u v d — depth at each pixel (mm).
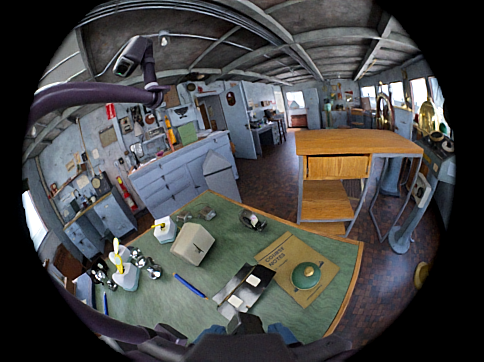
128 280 181
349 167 503
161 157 1415
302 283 170
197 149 1777
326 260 209
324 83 3893
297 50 1324
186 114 2363
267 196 1846
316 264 212
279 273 227
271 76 3329
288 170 2375
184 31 696
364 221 859
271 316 134
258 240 343
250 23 701
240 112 2878
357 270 141
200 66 1777
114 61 531
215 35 944
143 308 130
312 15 464
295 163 2560
